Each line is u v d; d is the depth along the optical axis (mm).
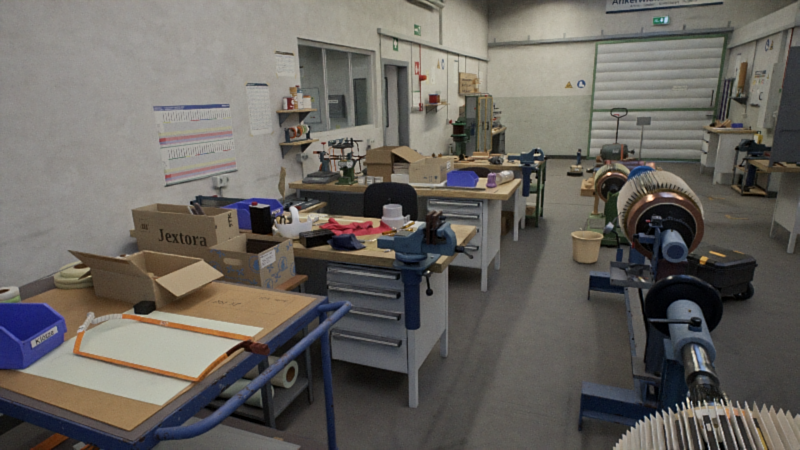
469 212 3886
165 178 3241
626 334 3265
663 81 10516
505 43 11519
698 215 2232
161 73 3148
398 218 2783
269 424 2279
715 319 1436
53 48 2521
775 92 7015
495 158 5240
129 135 2968
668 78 10467
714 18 9950
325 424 2448
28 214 2472
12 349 1260
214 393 1211
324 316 1705
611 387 2335
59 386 1199
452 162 4304
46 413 1104
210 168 3612
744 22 9781
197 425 1007
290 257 2400
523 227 5867
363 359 2572
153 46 3077
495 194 3732
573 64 11158
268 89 4167
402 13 6741
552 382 2749
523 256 4875
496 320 3518
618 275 2186
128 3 2894
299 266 3331
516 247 5164
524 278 4297
